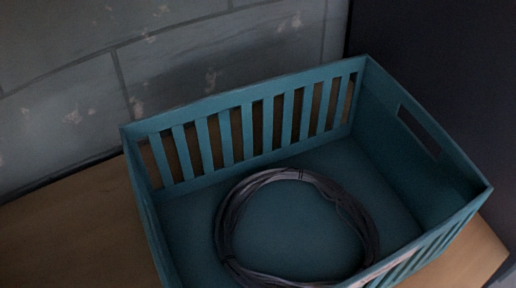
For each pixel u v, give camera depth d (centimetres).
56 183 65.4
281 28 72.1
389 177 62.8
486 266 50.9
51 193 63.7
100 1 49.7
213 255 55.2
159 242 42.1
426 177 52.4
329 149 69.8
